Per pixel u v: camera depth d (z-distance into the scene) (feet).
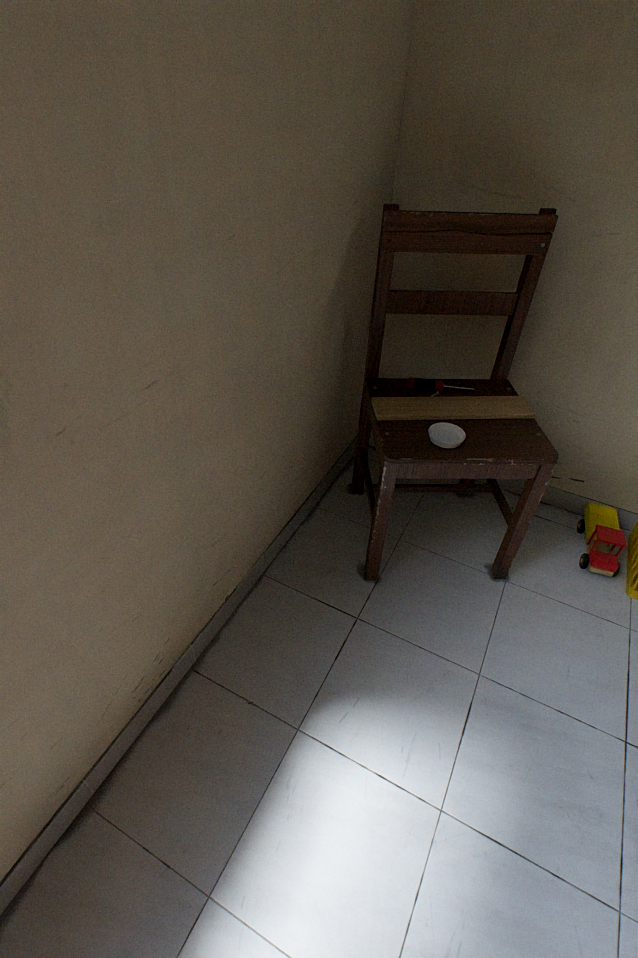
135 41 1.894
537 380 4.998
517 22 3.637
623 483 5.170
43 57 1.626
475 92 3.972
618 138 3.728
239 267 2.934
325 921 2.886
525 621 4.480
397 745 3.637
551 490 5.573
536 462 3.858
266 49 2.543
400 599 4.618
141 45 1.921
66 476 2.280
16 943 2.772
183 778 3.426
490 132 4.068
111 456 2.496
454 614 4.512
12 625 2.280
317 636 4.296
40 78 1.639
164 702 3.820
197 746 3.587
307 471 5.053
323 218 3.648
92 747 3.189
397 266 5.023
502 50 3.759
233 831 3.203
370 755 3.579
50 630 2.509
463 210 4.471
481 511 5.556
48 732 2.752
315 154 3.272
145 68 1.968
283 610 4.485
